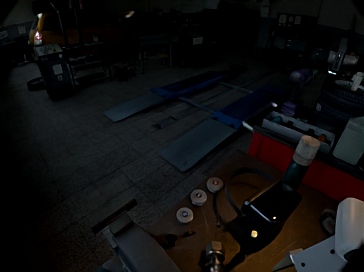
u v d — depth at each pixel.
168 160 2.047
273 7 6.732
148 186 1.772
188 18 11.777
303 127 0.828
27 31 6.098
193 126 2.710
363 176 0.587
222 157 2.150
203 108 3.143
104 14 5.143
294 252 0.253
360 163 0.632
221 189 0.696
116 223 0.343
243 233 0.567
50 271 1.068
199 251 0.520
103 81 4.313
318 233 0.553
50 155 2.085
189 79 4.126
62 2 6.098
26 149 2.153
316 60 6.158
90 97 3.518
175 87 3.680
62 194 1.638
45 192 1.639
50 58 3.014
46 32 4.173
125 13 6.211
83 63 3.813
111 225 0.339
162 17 10.346
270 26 7.120
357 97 1.668
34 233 1.289
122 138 2.418
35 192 1.627
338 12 5.296
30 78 4.624
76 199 1.605
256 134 0.864
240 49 8.604
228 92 3.900
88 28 4.882
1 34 5.262
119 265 0.477
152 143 2.343
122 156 2.123
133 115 2.906
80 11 4.681
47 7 5.800
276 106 1.040
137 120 2.818
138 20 9.372
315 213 0.619
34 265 1.072
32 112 2.980
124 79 4.310
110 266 0.472
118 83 4.202
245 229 0.579
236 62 6.244
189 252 0.517
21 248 1.156
